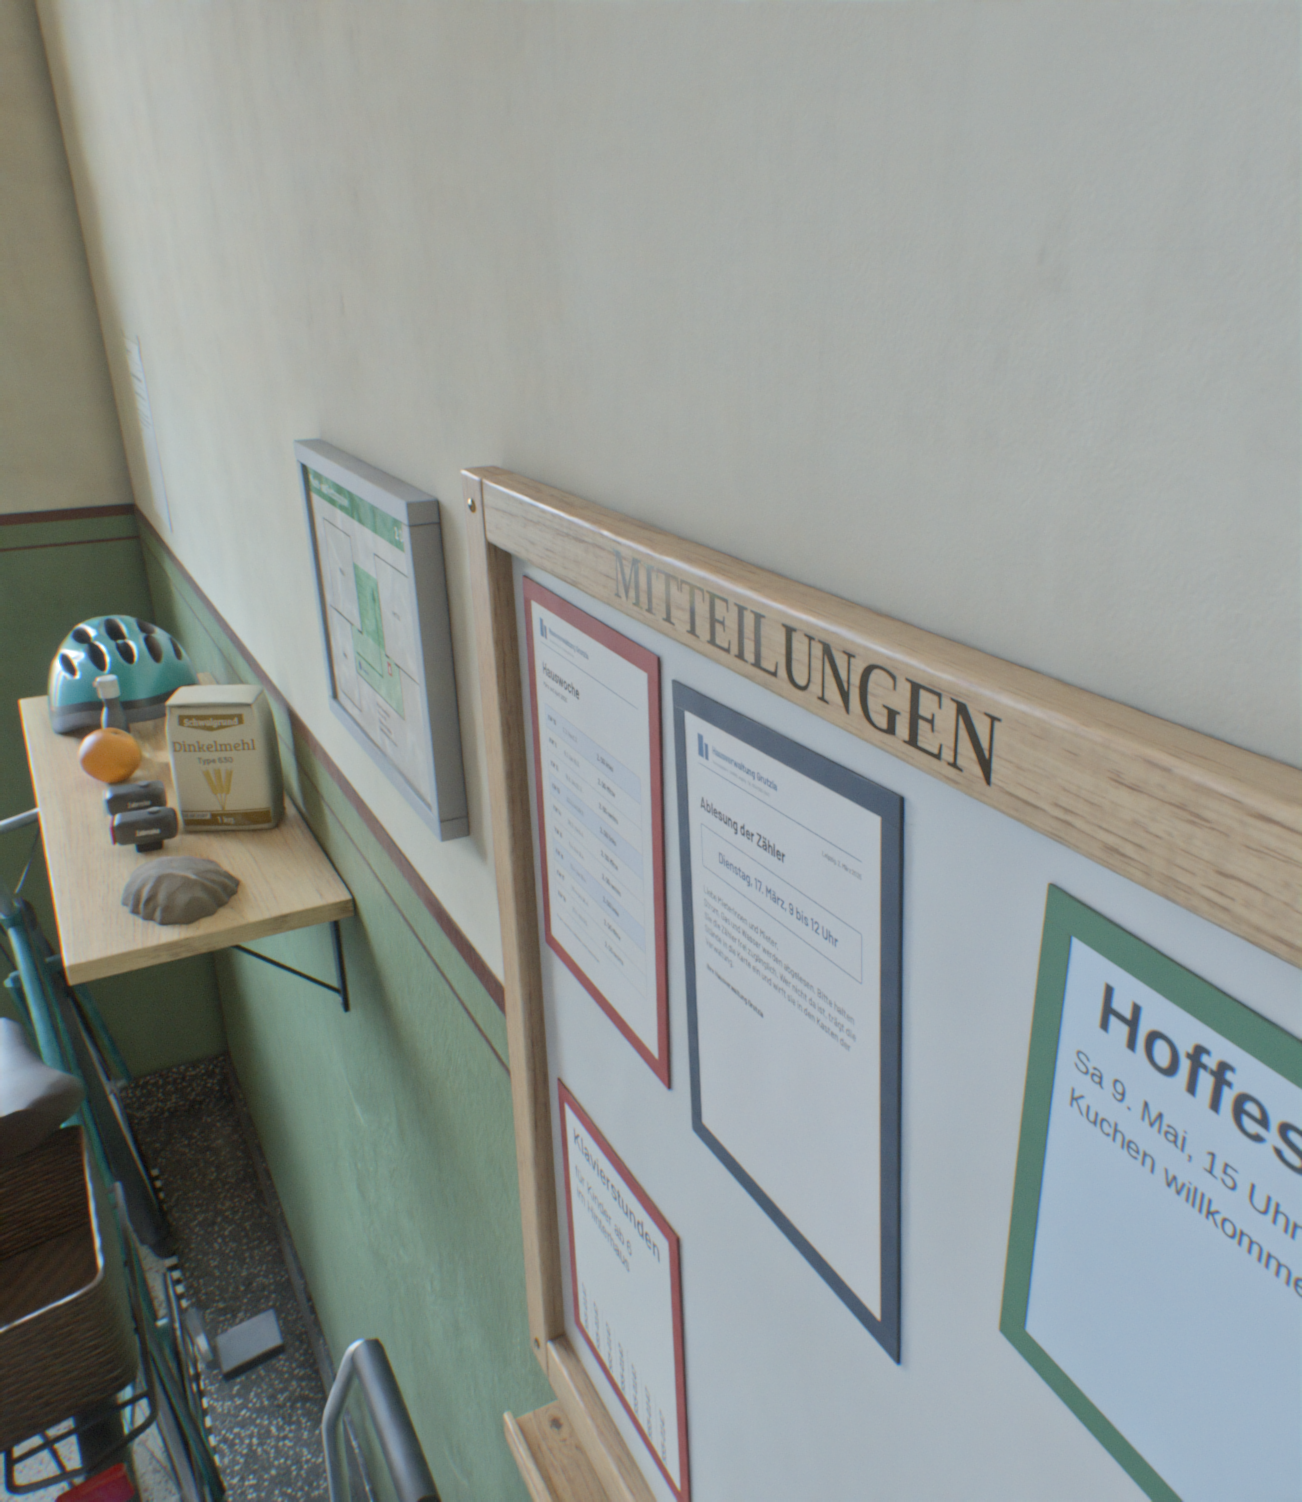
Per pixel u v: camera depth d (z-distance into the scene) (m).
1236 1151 0.327
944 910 0.418
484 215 0.693
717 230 0.487
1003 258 0.358
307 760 1.489
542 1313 0.905
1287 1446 0.332
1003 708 0.352
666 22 0.494
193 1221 2.850
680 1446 0.735
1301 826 0.276
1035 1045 0.387
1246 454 0.301
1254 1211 0.325
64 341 2.615
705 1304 0.668
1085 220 0.331
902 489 0.415
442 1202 1.257
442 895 1.052
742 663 0.478
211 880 1.378
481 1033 1.010
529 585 0.701
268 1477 2.270
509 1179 1.014
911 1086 0.456
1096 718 0.332
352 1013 1.529
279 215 1.104
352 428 1.028
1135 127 0.313
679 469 0.549
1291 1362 0.325
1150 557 0.331
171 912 1.341
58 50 2.283
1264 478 0.298
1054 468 0.355
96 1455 1.519
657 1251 0.713
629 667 0.603
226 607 1.853
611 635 0.613
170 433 2.020
